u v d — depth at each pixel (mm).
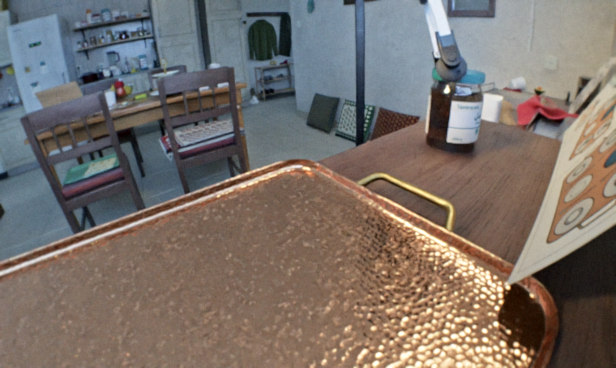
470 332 115
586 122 252
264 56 4668
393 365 106
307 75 3271
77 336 106
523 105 797
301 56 3252
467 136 317
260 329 129
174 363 105
